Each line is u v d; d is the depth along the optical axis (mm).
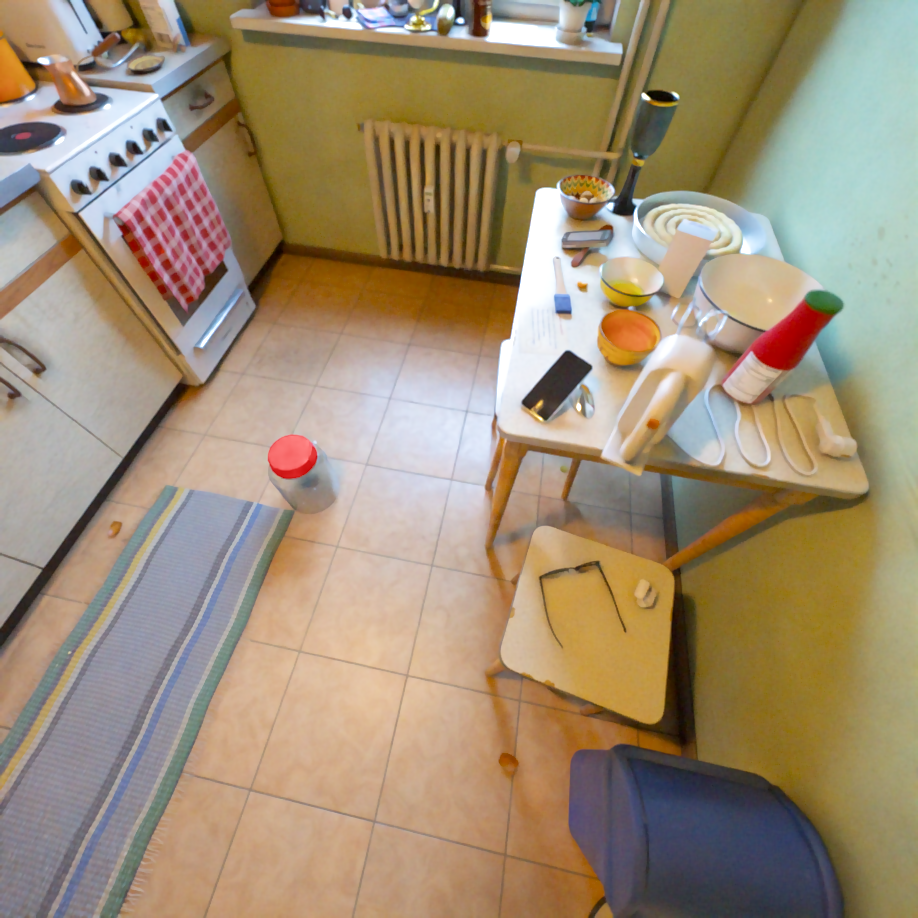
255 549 1381
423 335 1942
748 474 711
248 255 1907
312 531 1424
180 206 1328
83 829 1007
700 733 1072
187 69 1375
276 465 1240
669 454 727
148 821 1017
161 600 1289
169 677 1180
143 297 1340
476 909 954
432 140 1538
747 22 1254
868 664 672
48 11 1189
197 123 1502
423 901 959
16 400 1092
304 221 2084
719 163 1558
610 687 800
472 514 1471
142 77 1287
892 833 595
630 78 1408
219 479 1521
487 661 1225
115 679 1174
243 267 1888
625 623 863
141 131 1242
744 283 901
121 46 1427
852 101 932
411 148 1561
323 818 1032
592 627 857
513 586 1341
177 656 1208
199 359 1647
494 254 2037
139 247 1256
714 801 708
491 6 1286
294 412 1690
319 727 1130
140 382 1457
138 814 1023
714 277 890
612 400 789
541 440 740
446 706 1163
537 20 1451
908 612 626
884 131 829
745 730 916
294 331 1937
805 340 659
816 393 809
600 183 1110
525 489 1528
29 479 1157
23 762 1072
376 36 1369
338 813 1038
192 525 1420
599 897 969
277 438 1621
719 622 1076
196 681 1176
